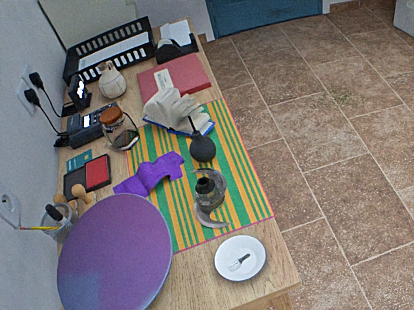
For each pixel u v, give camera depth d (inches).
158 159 31.02
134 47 37.18
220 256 26.95
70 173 31.56
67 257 23.49
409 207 66.01
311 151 71.67
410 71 84.08
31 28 30.96
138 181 30.81
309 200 66.48
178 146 32.75
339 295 58.67
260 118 75.95
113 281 22.66
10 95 25.10
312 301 58.21
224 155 32.13
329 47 88.24
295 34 91.33
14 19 27.38
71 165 32.18
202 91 36.34
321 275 60.13
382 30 92.75
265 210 29.52
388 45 89.14
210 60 86.36
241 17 88.27
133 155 32.41
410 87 81.09
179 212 29.48
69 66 38.39
